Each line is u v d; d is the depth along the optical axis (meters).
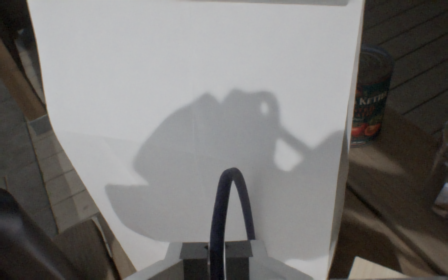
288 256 0.266
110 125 0.235
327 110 0.184
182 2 0.189
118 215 0.314
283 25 0.176
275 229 0.247
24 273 0.278
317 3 0.168
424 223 0.389
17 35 2.458
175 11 0.193
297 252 0.258
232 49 0.190
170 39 0.200
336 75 0.177
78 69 0.229
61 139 0.260
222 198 0.150
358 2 0.162
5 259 0.261
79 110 0.240
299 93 0.186
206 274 0.132
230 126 0.205
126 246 0.353
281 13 0.175
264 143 0.202
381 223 0.396
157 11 0.196
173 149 0.226
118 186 0.278
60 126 0.252
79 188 1.646
